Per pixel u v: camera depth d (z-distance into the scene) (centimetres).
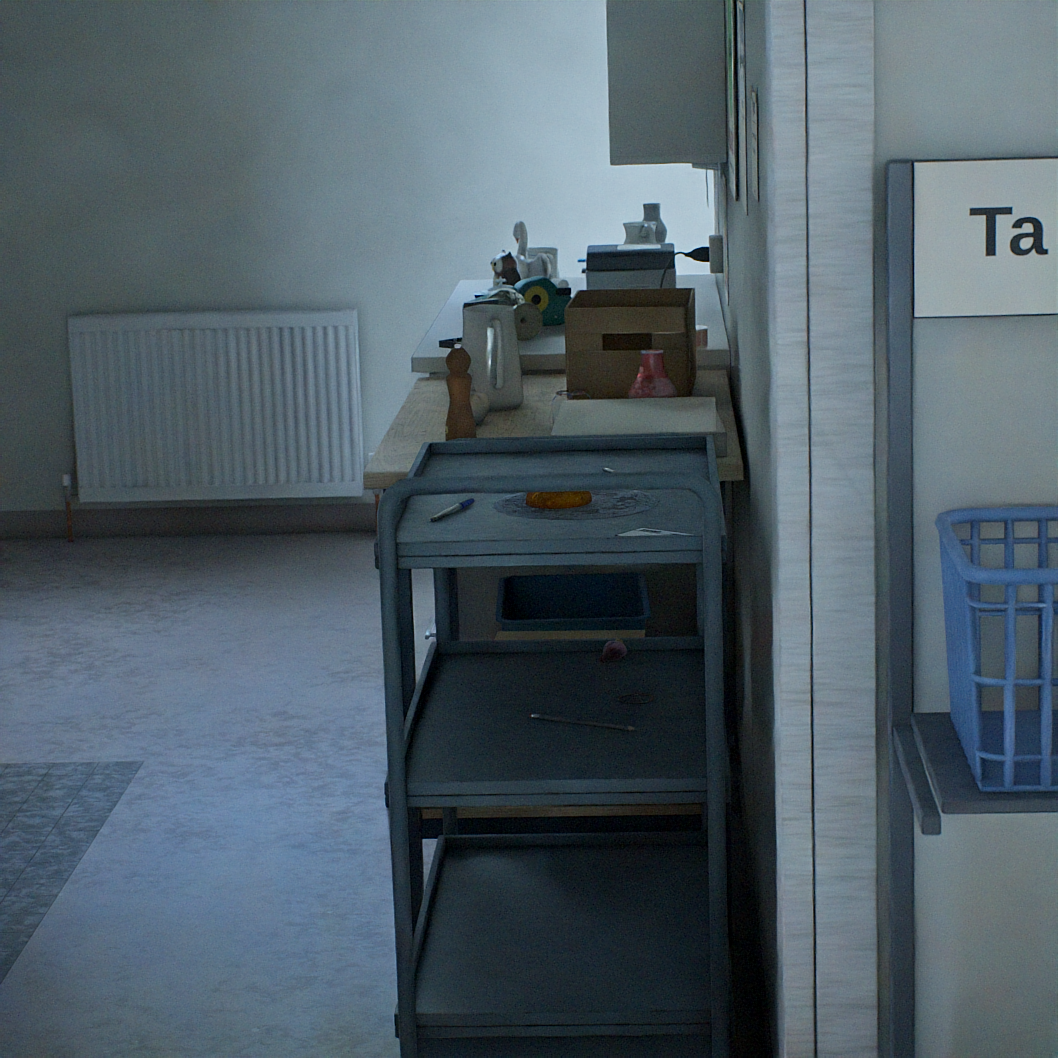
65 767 601.0
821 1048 260.0
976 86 242.5
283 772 591.9
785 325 246.4
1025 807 223.2
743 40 434.0
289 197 827.8
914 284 243.0
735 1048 432.7
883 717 254.5
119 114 825.2
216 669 682.8
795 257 245.1
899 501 246.4
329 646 702.7
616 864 454.9
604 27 813.2
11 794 582.0
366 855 533.9
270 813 562.9
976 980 259.2
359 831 549.1
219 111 823.6
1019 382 247.6
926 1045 260.8
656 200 822.8
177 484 837.6
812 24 240.9
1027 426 248.4
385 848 537.8
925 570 251.5
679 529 385.7
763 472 393.3
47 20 820.5
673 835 464.0
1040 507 244.8
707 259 618.0
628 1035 386.3
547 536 383.8
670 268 632.2
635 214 823.9
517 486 368.4
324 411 830.7
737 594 553.1
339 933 490.7
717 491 402.2
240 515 848.3
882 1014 260.3
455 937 422.8
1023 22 241.2
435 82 818.8
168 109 824.2
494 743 405.0
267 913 502.4
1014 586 220.5
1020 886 257.1
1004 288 242.7
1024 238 241.7
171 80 822.4
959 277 242.7
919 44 242.0
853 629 251.7
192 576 791.3
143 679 675.2
